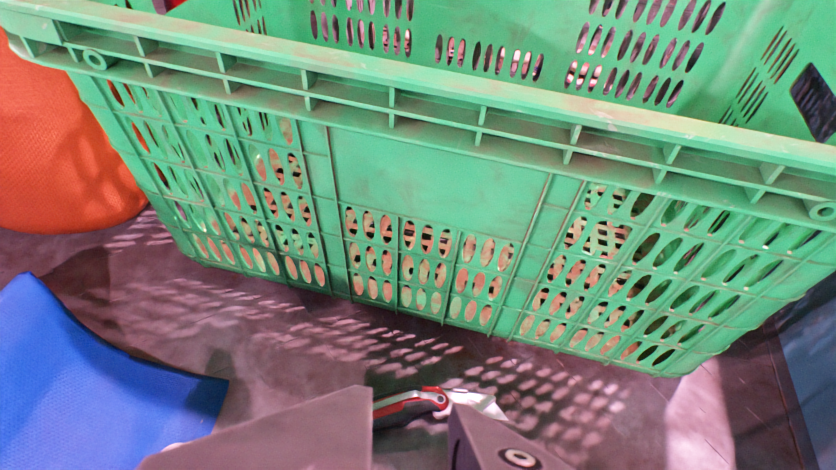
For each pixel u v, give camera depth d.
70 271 0.608
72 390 0.475
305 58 0.337
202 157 0.647
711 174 0.329
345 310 0.603
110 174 0.595
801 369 0.573
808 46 0.544
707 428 0.538
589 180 0.348
